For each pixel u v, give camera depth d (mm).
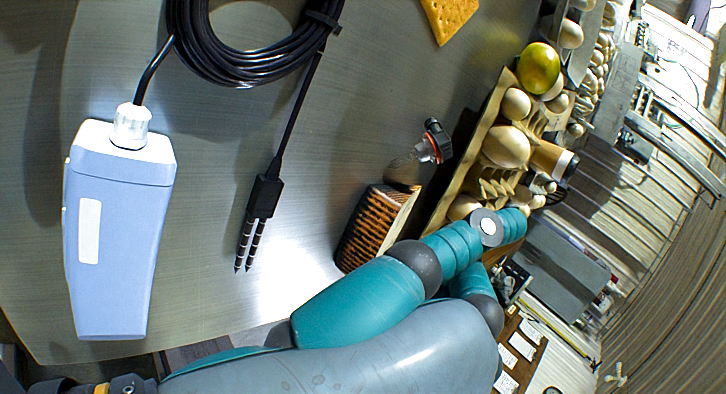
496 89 261
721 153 770
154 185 102
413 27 181
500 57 271
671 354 846
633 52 1068
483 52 247
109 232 96
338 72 169
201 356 1273
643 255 2132
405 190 271
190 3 90
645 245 2118
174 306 187
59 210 102
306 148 188
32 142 78
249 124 153
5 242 79
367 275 79
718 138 685
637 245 2204
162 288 172
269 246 217
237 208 179
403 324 69
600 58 432
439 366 61
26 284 96
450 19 191
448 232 96
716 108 1104
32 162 81
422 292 79
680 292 1178
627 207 2318
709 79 1101
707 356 441
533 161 491
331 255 277
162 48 92
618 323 2278
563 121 502
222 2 107
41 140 81
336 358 60
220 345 1358
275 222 207
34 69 64
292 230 223
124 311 118
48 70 70
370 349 62
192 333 215
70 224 83
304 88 155
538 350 2046
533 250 2871
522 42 285
